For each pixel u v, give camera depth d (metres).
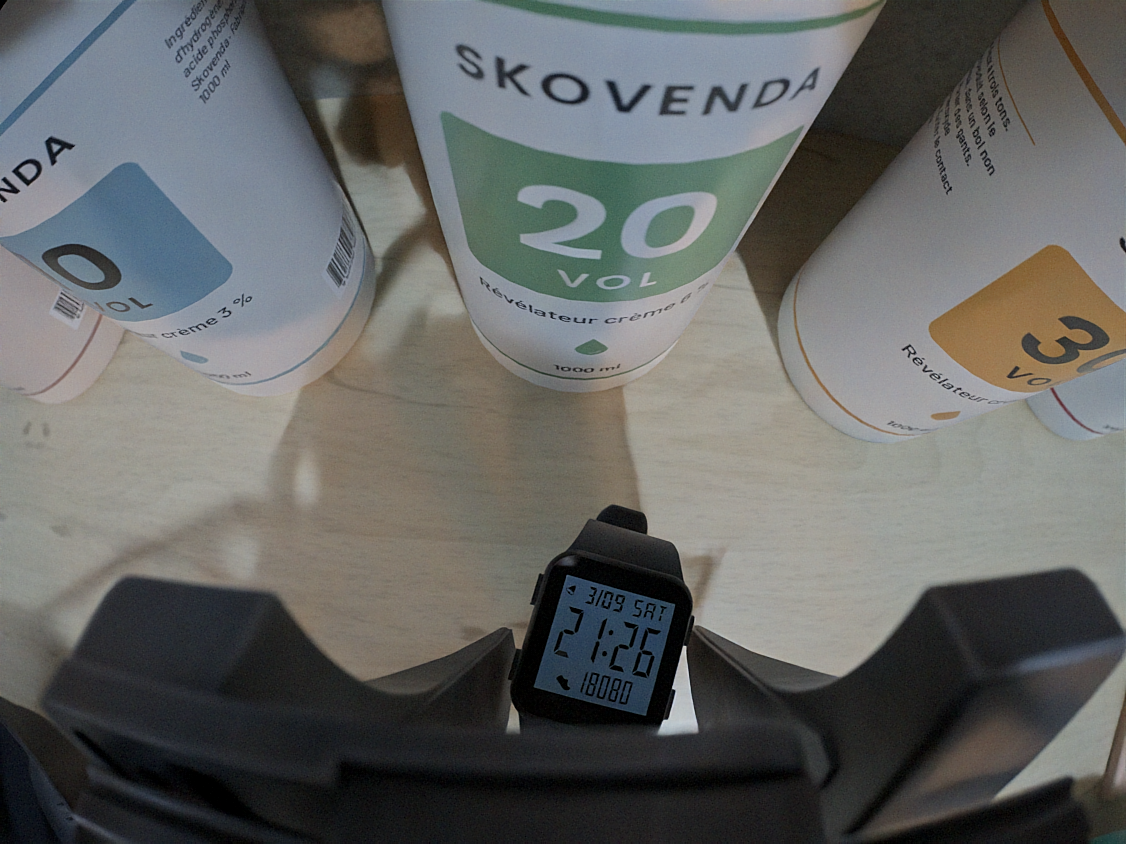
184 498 0.189
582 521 0.202
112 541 0.182
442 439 0.202
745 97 0.069
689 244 0.110
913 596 0.207
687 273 0.126
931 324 0.134
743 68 0.063
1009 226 0.097
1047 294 0.099
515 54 0.062
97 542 0.181
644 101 0.067
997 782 0.051
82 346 0.172
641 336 0.158
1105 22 0.054
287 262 0.139
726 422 0.212
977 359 0.130
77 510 0.182
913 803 0.051
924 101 0.213
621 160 0.080
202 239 0.107
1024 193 0.090
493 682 0.124
